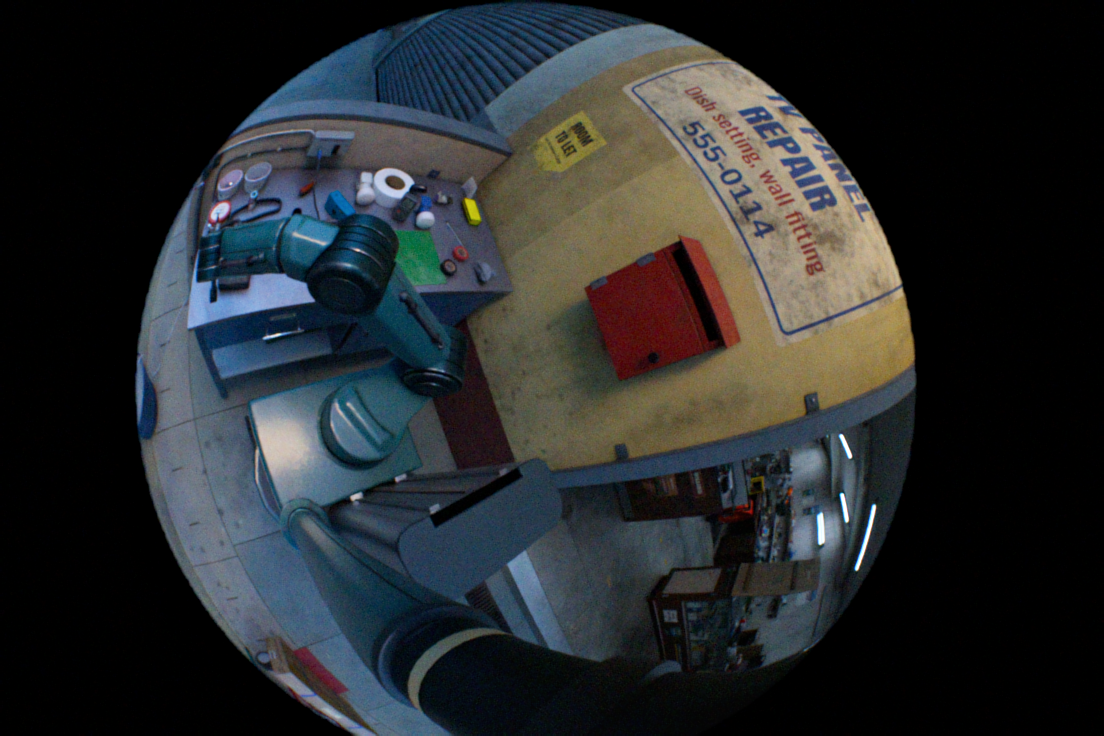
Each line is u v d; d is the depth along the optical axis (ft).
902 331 0.961
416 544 0.784
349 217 0.900
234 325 1.755
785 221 1.809
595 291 2.858
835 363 1.788
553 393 3.921
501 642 0.213
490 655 0.188
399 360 1.655
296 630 2.621
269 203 1.868
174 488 1.887
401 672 0.187
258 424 1.219
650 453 3.241
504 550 0.973
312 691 1.437
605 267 3.141
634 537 8.914
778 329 2.148
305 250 0.799
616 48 1.961
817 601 7.156
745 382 2.460
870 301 1.332
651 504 8.066
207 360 1.949
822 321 1.816
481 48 3.431
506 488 1.057
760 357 2.321
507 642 0.214
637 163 2.573
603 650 6.690
